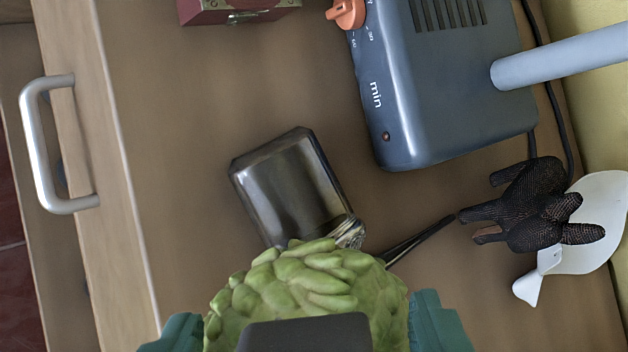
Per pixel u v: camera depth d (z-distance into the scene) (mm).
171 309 345
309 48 445
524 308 543
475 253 516
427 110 431
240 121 397
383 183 466
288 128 420
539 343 547
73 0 400
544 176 490
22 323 853
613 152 637
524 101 509
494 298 520
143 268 343
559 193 496
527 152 592
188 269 356
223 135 387
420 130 425
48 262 831
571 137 647
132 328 402
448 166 516
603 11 623
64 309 832
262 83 414
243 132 397
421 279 471
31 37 873
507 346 519
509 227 465
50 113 869
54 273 833
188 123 374
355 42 451
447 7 467
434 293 242
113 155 357
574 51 426
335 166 439
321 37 455
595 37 415
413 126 424
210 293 362
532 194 468
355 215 409
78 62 412
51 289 827
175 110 370
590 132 654
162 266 347
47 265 829
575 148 648
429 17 451
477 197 532
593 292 617
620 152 631
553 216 420
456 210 512
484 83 479
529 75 459
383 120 439
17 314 851
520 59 465
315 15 455
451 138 442
